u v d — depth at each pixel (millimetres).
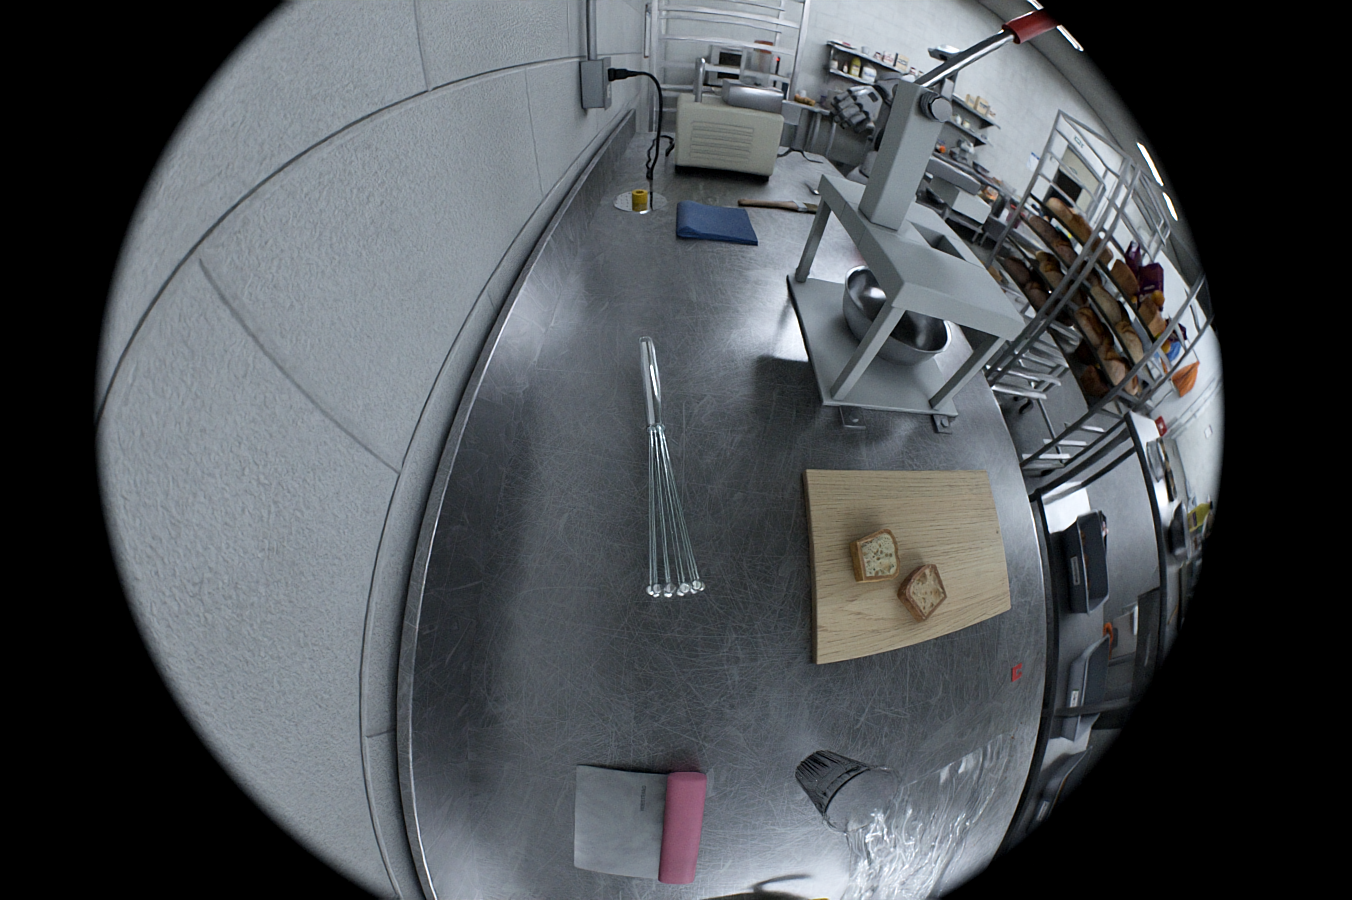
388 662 161
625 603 288
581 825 158
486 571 294
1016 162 2095
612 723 226
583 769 197
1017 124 1633
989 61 1132
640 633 274
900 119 199
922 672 234
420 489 234
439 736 162
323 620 115
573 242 525
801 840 139
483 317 321
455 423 265
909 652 249
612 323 466
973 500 325
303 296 110
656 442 346
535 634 267
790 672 252
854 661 252
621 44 635
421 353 228
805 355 449
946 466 364
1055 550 824
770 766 199
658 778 191
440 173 197
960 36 1067
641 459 364
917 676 233
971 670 222
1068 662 508
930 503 326
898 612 265
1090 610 532
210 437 60
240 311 72
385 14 59
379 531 181
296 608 97
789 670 253
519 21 193
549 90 335
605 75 425
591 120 561
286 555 100
